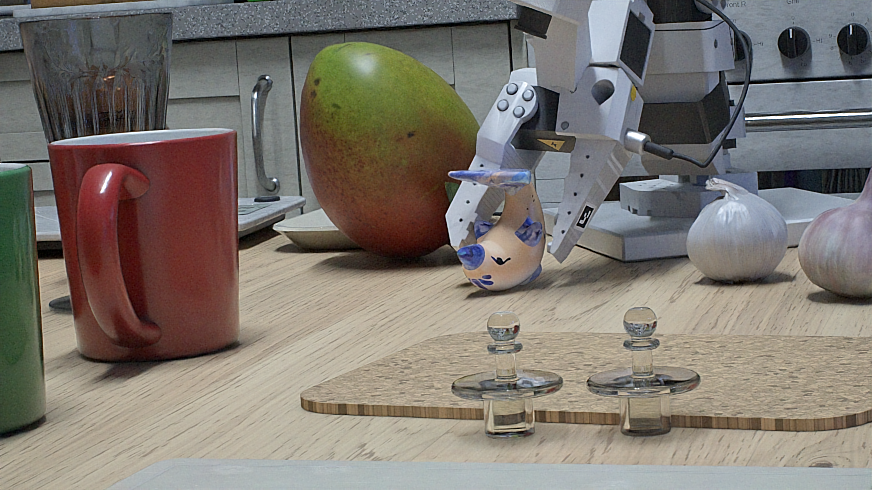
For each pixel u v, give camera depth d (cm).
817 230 90.3
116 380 82.4
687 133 112.2
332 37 243.9
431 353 81.7
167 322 85.9
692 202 113.4
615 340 81.9
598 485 57.7
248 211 130.5
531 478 59.0
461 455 64.9
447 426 69.4
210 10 243.6
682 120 111.9
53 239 126.1
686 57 111.6
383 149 108.0
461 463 61.6
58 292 110.7
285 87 246.5
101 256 81.2
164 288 85.6
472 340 84.1
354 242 114.8
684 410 67.6
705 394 70.0
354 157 108.4
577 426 68.1
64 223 86.9
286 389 78.1
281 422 71.9
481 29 238.4
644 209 115.9
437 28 239.9
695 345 79.6
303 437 69.1
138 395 78.8
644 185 118.8
